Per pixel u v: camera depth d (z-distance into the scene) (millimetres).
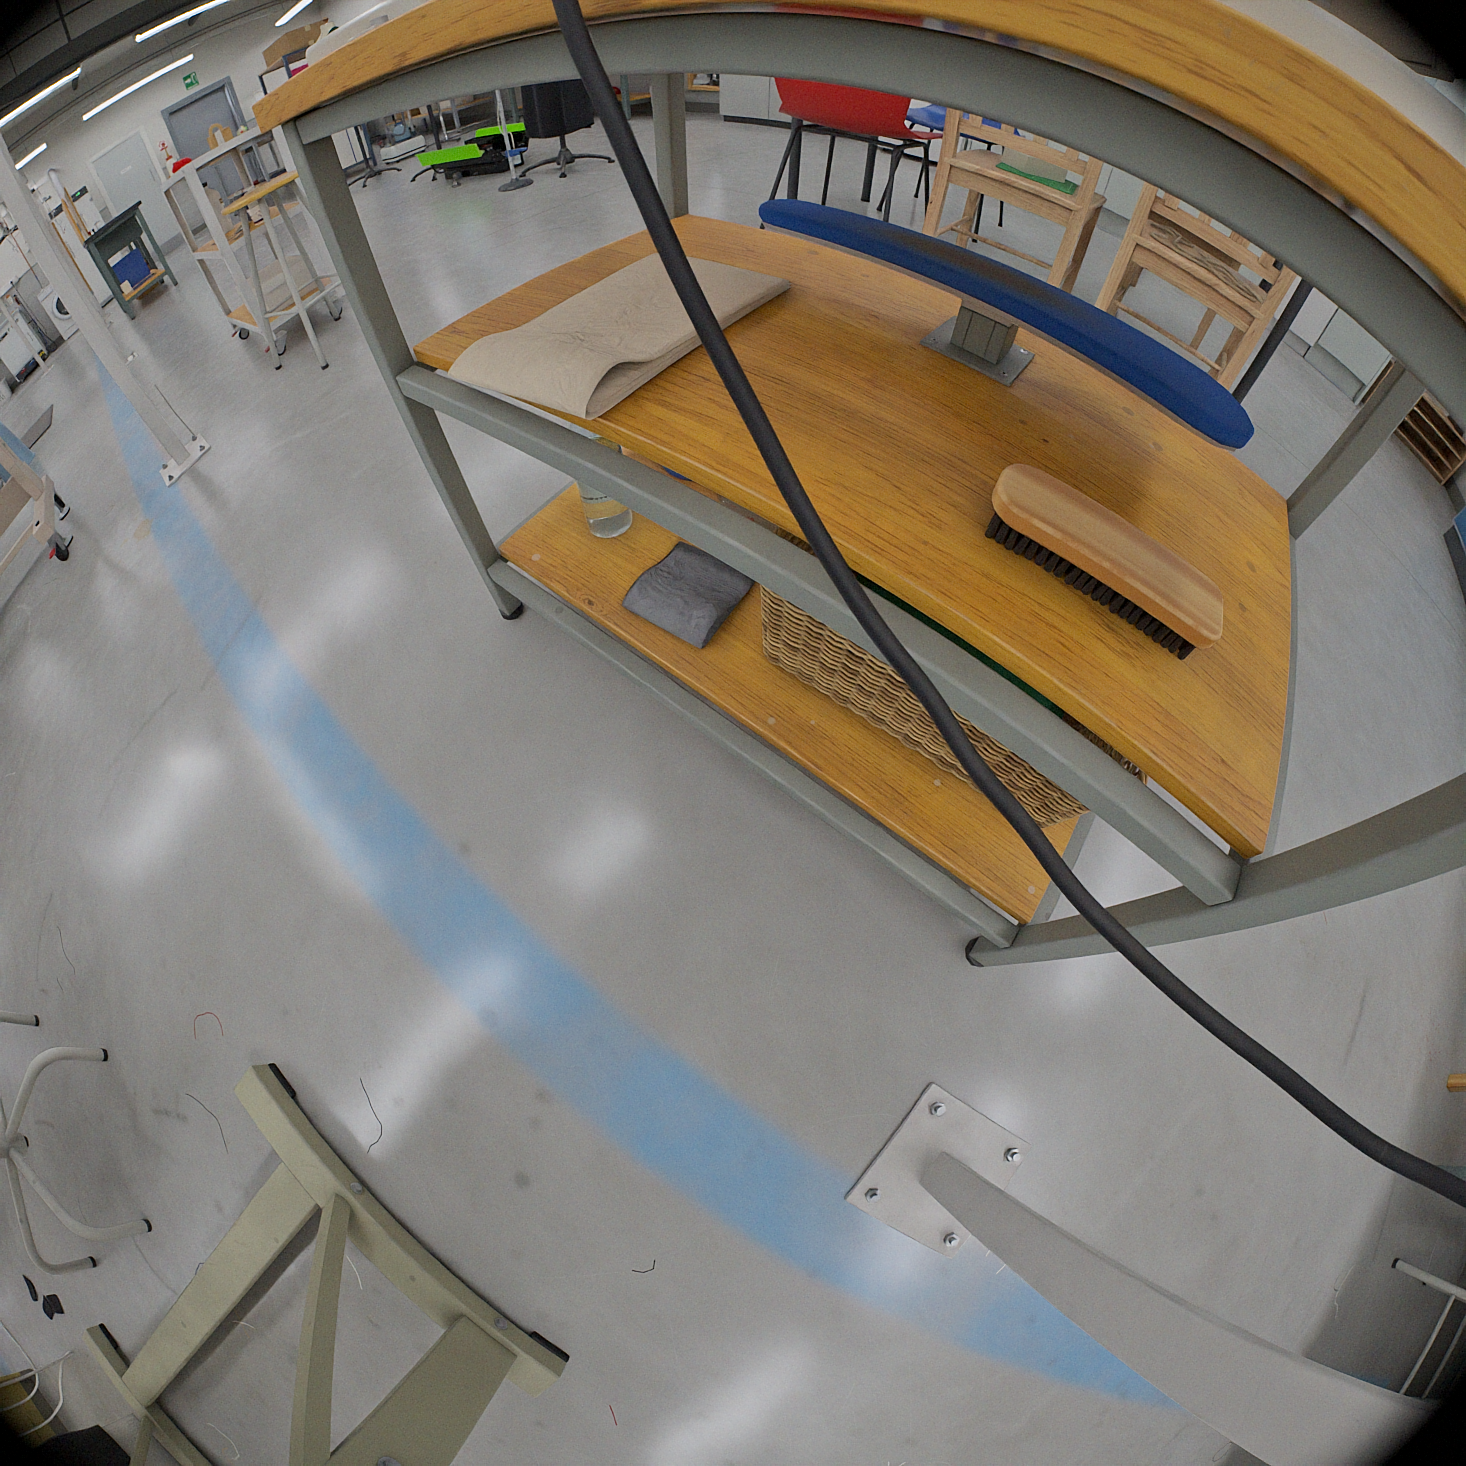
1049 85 70
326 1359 236
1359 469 275
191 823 720
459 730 786
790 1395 411
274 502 1022
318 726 791
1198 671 288
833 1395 408
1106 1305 195
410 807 739
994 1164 536
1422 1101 418
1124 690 282
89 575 998
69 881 658
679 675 658
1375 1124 438
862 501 336
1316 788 724
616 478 371
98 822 712
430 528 951
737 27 94
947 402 385
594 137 2613
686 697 660
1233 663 291
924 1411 381
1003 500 293
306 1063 586
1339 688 815
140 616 913
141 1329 299
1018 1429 340
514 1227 517
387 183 2601
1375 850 150
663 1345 450
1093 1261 238
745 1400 409
